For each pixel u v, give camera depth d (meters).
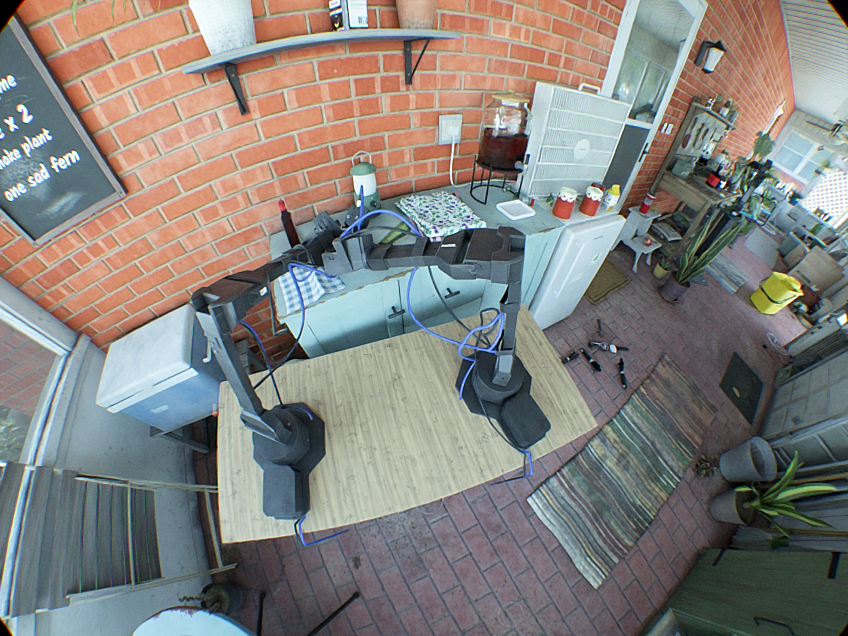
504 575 0.885
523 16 0.602
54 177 0.330
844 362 0.710
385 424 0.640
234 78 0.467
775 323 1.761
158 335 0.735
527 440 0.561
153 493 0.685
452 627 0.750
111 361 0.657
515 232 0.380
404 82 0.694
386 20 0.514
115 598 0.363
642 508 0.988
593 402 1.382
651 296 1.916
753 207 2.479
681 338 1.646
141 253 0.648
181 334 0.741
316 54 0.523
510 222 0.931
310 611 0.763
